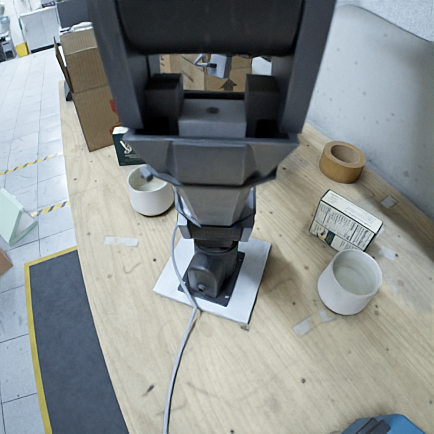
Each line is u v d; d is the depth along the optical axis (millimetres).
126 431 840
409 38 431
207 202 175
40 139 2425
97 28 83
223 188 134
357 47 552
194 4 77
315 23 77
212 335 361
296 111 107
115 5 78
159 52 101
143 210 510
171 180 136
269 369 321
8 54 5021
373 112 580
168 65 1047
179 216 296
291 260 449
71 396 925
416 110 476
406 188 556
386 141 572
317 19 75
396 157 559
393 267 421
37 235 1578
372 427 185
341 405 275
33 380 960
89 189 590
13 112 2952
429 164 485
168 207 527
